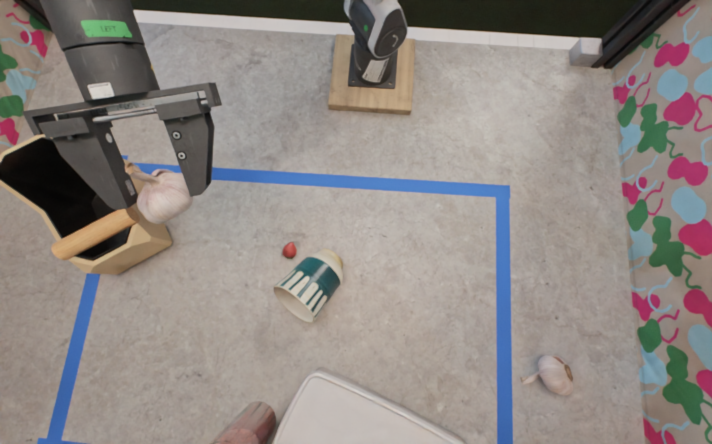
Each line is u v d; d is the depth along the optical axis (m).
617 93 0.620
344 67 0.631
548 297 0.551
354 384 0.506
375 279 0.562
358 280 0.562
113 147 0.303
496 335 0.539
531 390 0.521
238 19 0.683
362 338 0.542
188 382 0.531
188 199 0.316
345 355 0.536
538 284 0.556
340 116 0.629
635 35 0.568
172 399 0.526
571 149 0.608
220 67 0.656
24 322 0.555
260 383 0.529
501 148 0.610
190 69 0.656
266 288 0.561
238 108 0.636
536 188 0.593
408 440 0.454
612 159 0.602
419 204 0.589
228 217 0.589
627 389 0.520
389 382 0.527
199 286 0.564
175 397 0.527
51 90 0.650
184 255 0.576
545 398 0.518
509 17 1.636
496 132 0.617
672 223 0.488
